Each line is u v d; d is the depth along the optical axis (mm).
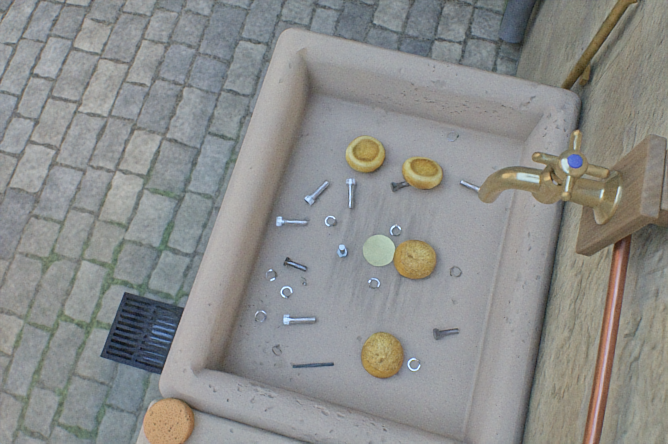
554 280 873
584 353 679
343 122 1090
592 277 715
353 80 1021
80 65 1905
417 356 968
